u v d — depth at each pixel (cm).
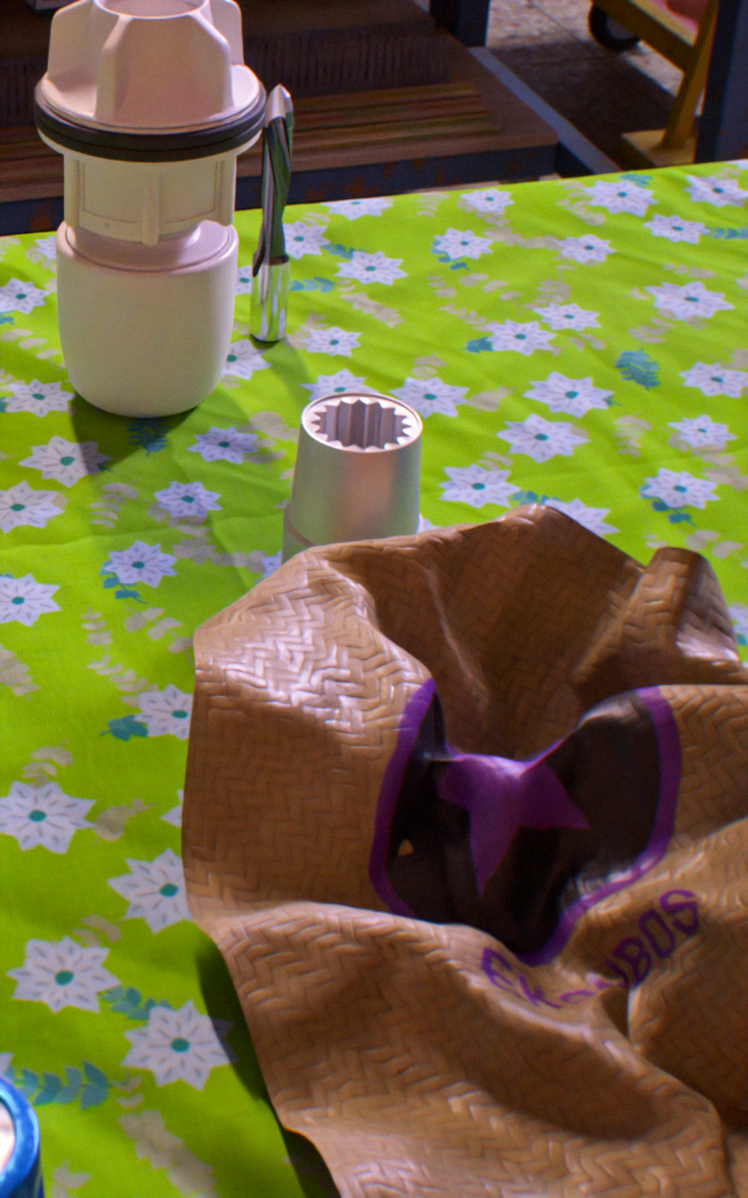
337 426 46.7
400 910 38.4
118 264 52.0
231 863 38.7
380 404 46.2
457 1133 34.0
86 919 39.3
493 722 41.8
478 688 41.8
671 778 37.4
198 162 49.9
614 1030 34.2
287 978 35.9
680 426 53.8
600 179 66.1
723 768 36.9
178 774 42.7
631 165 237.6
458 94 238.3
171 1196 33.9
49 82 51.6
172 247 52.6
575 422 54.1
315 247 62.6
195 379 53.7
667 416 54.3
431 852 38.7
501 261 61.9
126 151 49.6
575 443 53.2
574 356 57.0
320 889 38.5
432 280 61.0
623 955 36.4
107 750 43.4
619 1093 33.5
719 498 51.0
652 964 35.8
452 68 247.0
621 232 63.3
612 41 301.5
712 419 54.1
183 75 50.0
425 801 39.1
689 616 40.3
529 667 42.9
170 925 39.1
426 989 35.5
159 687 45.1
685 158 233.4
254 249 62.5
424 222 63.8
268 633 40.7
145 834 41.2
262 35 241.4
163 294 51.9
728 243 62.7
